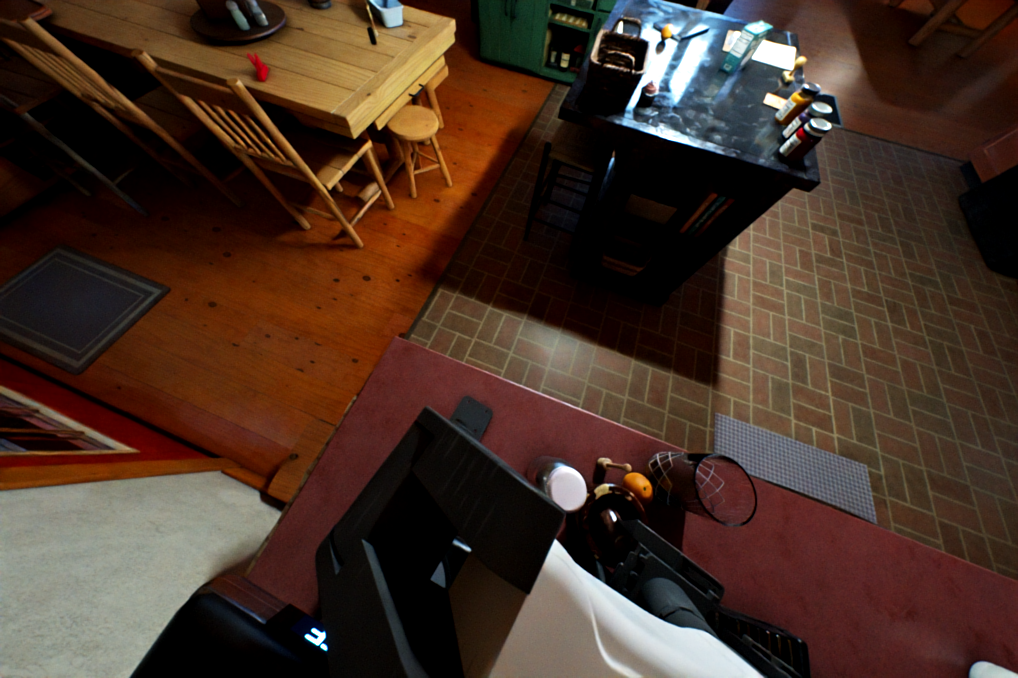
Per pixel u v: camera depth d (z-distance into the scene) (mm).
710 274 1889
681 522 495
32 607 461
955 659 442
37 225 1708
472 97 2566
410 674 85
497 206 2021
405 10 1567
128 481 865
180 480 984
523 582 96
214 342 1482
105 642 455
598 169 1301
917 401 1602
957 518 1361
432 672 90
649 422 1456
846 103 2964
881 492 1388
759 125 1011
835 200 2294
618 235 1658
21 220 1716
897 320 1831
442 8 3274
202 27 1287
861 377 1642
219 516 880
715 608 287
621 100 962
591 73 919
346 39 1397
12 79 1373
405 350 593
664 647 119
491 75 2742
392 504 141
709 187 1146
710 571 469
